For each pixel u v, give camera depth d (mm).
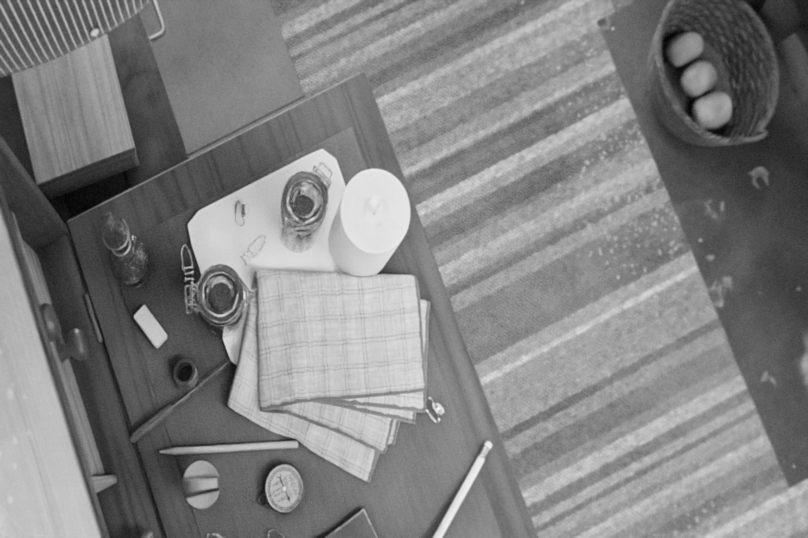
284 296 820
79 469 408
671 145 1622
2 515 405
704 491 1541
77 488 406
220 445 819
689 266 1593
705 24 1622
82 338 771
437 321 837
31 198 729
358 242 740
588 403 1564
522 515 812
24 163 1296
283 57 1659
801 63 1598
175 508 818
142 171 1292
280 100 1648
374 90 1646
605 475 1547
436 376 829
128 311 842
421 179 1621
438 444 821
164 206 855
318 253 842
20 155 1298
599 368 1571
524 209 1612
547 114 1635
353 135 861
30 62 846
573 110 1635
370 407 820
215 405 829
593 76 1642
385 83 1647
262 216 847
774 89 1530
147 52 1316
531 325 1583
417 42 1657
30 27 786
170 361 835
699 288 1588
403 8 1665
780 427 1553
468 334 1583
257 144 862
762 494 1539
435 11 1664
